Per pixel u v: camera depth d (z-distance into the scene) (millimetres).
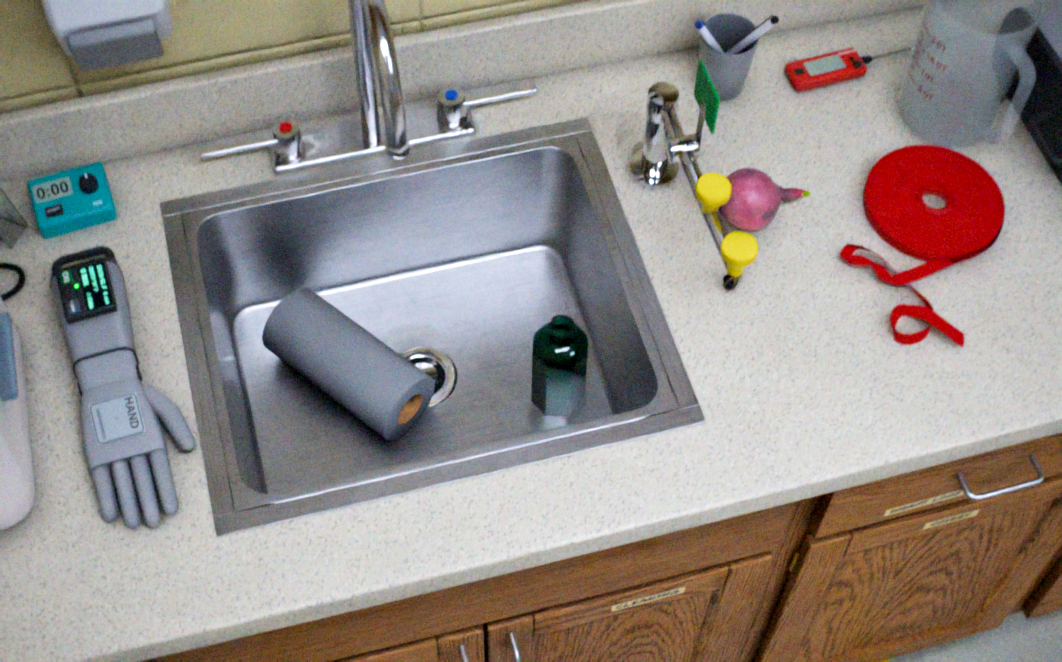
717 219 1543
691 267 1667
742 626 1919
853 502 1670
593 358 1807
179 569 1448
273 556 1459
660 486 1512
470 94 1748
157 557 1455
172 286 1637
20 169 1703
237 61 1689
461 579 1475
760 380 1586
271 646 1556
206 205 1699
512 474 1516
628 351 1672
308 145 1739
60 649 1398
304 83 1719
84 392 1518
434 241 1839
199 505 1488
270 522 1477
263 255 1772
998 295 1655
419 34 1723
